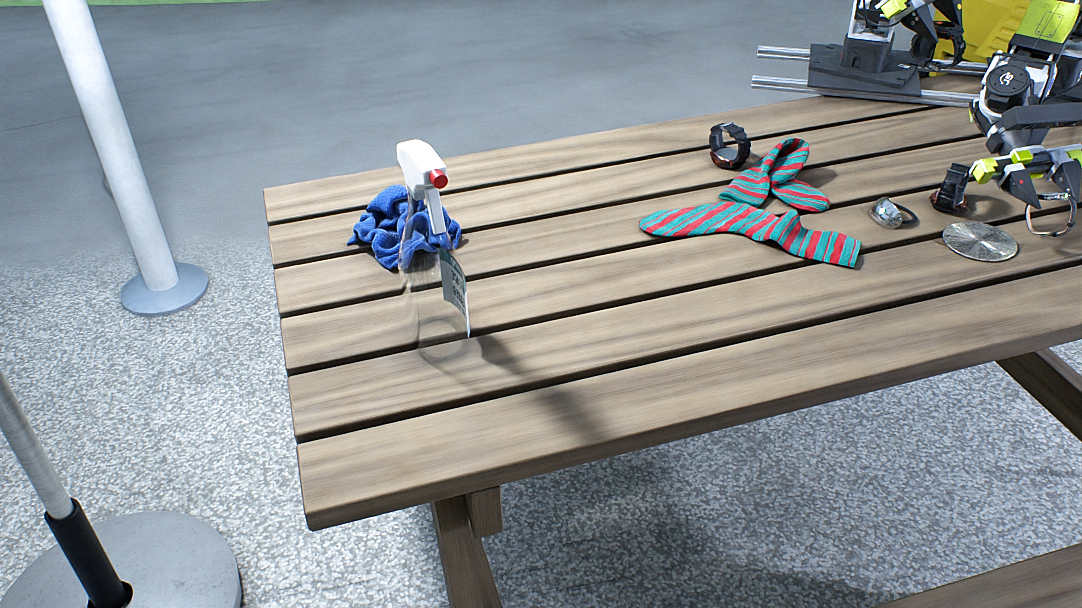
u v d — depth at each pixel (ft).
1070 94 5.317
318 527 3.205
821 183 4.814
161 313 7.973
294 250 4.439
